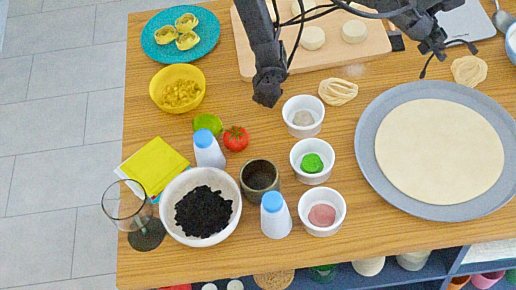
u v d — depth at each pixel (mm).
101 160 2297
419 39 1060
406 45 1286
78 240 2097
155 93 1249
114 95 2493
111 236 2093
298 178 1103
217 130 1156
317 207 1054
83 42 2709
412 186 1066
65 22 2805
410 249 1027
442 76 1224
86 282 1998
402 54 1272
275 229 1015
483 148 1097
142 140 1209
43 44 2730
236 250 1040
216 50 1339
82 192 2218
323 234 1022
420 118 1153
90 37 2724
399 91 1202
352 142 1150
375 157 1121
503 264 1243
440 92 1196
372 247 1016
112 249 2062
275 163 1140
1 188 2269
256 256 1029
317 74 1264
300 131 1141
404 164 1095
